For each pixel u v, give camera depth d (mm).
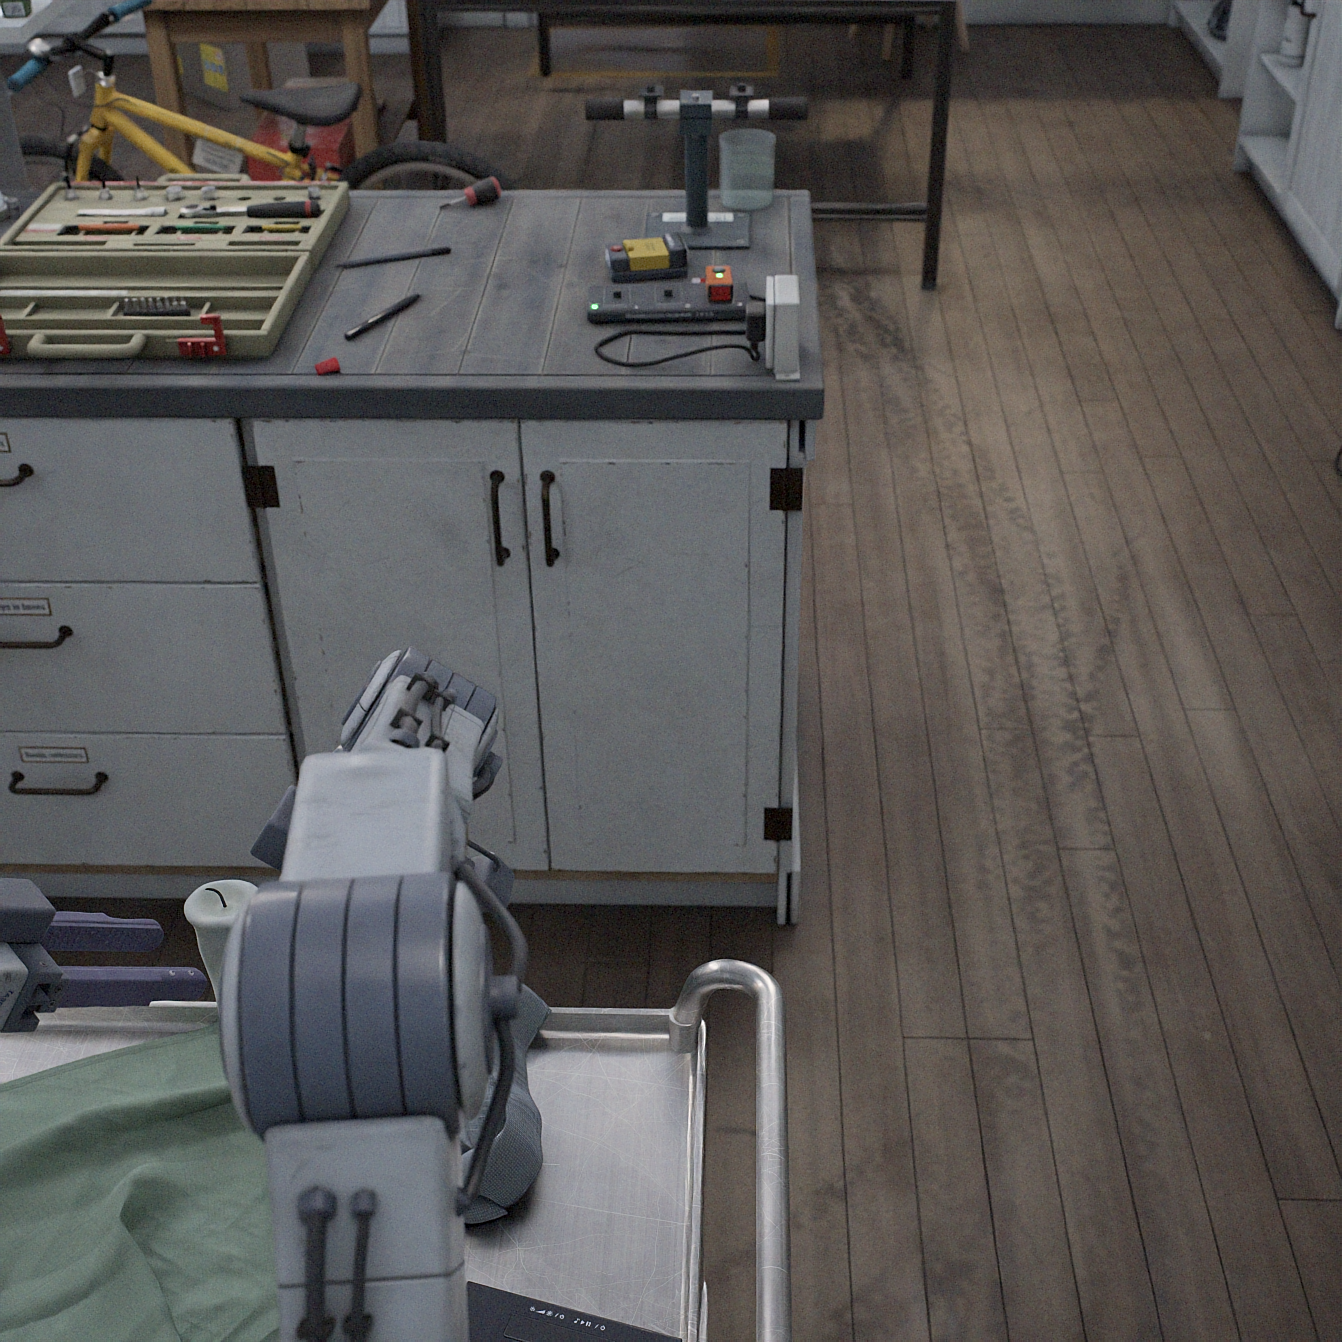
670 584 2302
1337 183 4336
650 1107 1329
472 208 2639
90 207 2578
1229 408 4025
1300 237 4822
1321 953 2582
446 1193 610
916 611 3347
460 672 2392
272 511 2266
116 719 2462
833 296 4582
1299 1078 2387
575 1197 1262
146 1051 1381
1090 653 3224
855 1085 2386
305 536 2280
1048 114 5781
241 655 2394
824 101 5925
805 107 2428
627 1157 1291
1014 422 3982
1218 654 3216
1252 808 2856
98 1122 1294
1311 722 3044
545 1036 1389
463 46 6523
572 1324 1096
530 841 2560
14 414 2184
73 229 2518
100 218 2542
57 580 2336
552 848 2566
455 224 2586
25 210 2658
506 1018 641
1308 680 3146
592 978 2559
